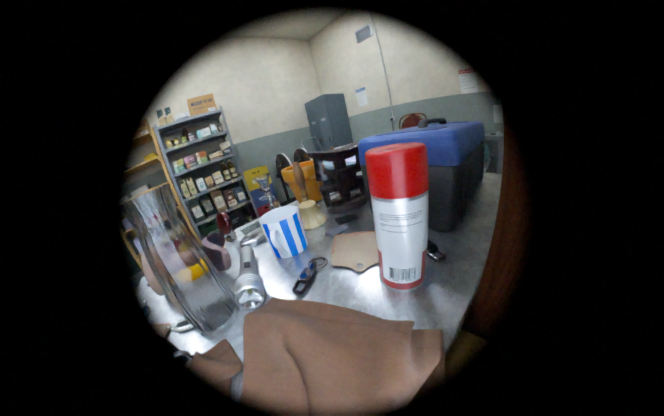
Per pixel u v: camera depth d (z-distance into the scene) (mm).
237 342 196
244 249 360
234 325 222
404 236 184
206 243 333
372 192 189
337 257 310
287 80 2940
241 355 178
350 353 150
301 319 193
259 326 183
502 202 117
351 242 341
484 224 289
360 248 319
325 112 2954
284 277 300
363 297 228
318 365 149
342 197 501
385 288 232
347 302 227
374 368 125
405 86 2211
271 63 2674
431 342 148
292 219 331
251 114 2709
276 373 147
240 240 473
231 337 203
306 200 443
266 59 2600
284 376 141
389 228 188
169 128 1834
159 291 273
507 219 117
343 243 344
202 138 1990
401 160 152
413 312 188
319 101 2935
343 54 2629
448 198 274
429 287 213
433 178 279
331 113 2980
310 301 240
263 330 179
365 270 273
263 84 2698
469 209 349
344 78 2876
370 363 133
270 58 2636
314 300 242
